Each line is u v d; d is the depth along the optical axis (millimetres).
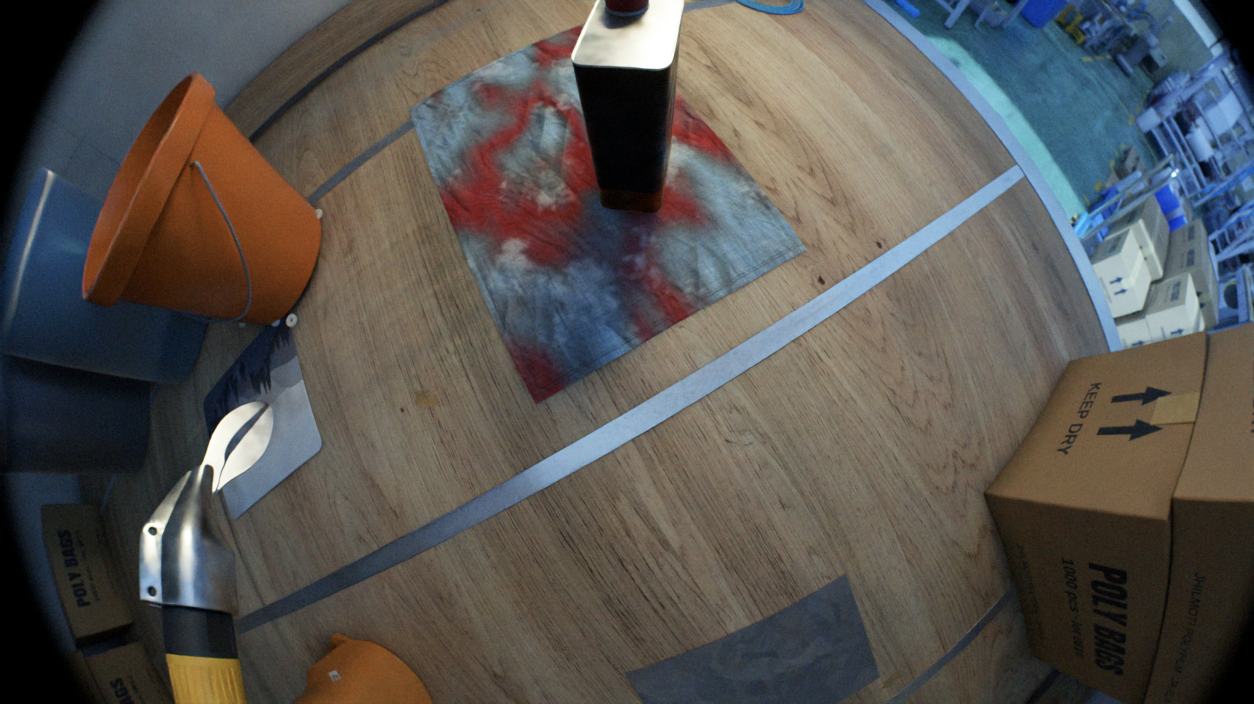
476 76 424
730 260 379
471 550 333
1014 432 352
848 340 368
